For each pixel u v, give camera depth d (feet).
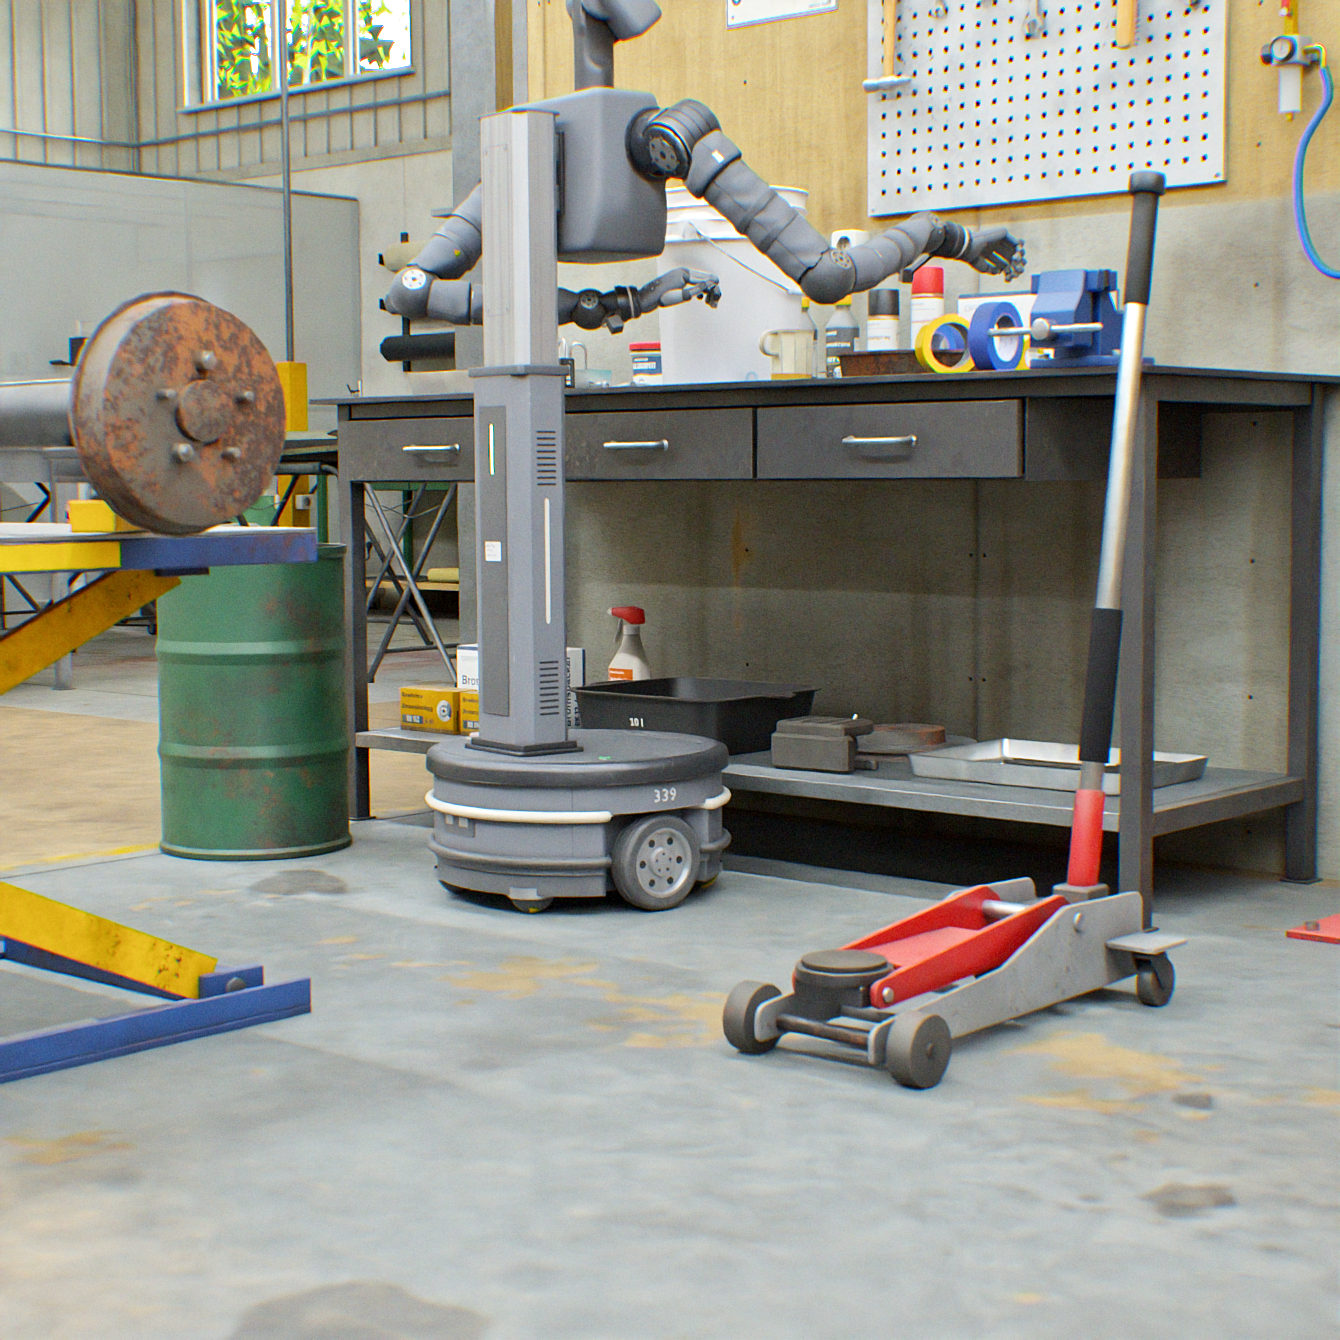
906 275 13.464
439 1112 8.733
